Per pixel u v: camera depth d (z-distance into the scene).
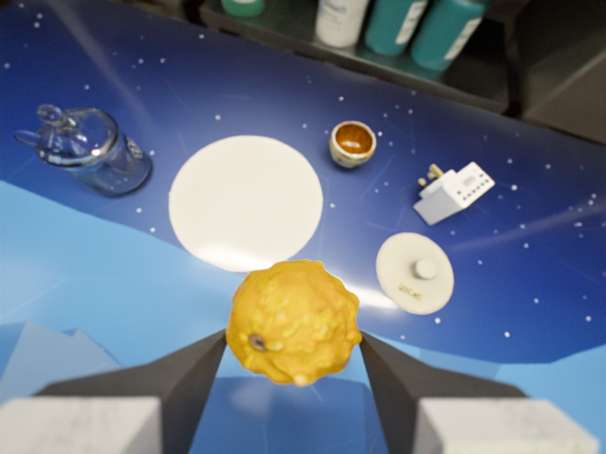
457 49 0.734
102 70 0.388
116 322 0.264
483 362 0.292
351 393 0.265
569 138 0.455
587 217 0.391
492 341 0.303
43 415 0.054
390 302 0.306
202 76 0.407
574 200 0.401
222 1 0.770
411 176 0.381
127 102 0.371
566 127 0.755
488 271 0.337
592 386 0.296
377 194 0.362
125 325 0.264
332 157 0.352
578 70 0.623
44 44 0.394
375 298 0.305
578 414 0.283
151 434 0.056
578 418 0.282
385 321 0.297
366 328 0.291
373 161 0.383
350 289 0.306
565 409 0.284
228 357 0.264
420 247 0.331
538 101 0.720
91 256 0.286
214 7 0.787
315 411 0.255
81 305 0.266
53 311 0.261
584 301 0.337
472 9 0.626
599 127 0.726
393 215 0.352
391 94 0.443
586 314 0.330
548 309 0.326
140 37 0.424
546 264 0.351
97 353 0.252
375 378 0.095
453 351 0.293
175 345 0.263
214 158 0.353
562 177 0.417
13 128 0.334
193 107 0.382
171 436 0.066
